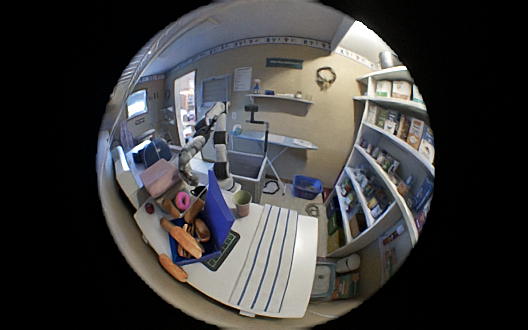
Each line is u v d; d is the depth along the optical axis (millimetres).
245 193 502
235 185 932
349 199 981
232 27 570
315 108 1279
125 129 927
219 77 1311
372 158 703
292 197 1731
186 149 276
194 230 349
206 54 1118
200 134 360
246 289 214
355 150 1026
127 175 307
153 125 1786
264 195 1730
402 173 442
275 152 1792
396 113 352
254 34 800
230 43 976
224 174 780
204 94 1565
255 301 170
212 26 421
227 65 1217
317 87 1121
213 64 1229
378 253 384
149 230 282
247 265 306
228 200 585
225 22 434
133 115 1078
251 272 281
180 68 1307
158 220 358
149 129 1692
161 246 253
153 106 1575
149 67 663
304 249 375
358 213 772
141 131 1454
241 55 1094
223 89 1455
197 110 1772
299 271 287
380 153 588
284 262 325
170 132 2340
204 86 1481
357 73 786
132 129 1156
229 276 254
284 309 136
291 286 231
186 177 258
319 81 1068
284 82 1212
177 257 227
